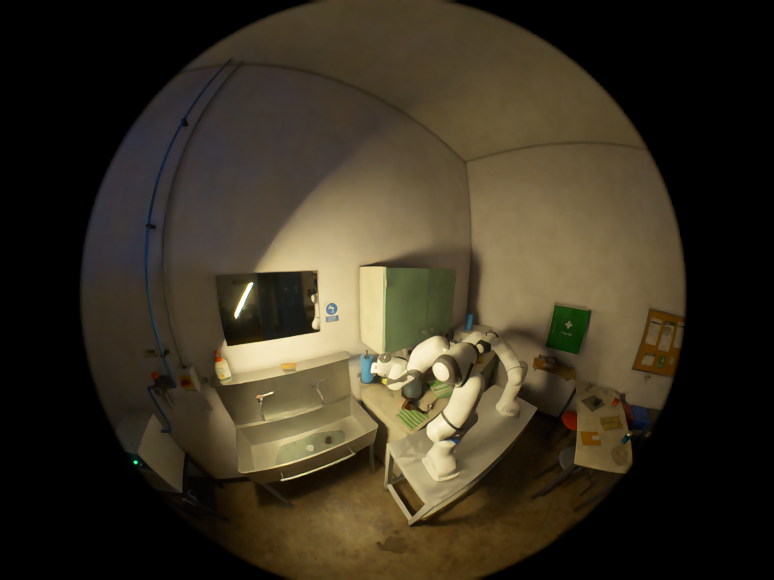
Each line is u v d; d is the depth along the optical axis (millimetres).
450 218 1790
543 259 1414
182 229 443
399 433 918
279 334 872
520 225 1579
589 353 929
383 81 725
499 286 1921
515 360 838
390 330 1010
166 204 330
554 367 1176
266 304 811
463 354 517
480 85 572
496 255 1908
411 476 518
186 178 371
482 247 2054
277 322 860
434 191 1561
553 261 1315
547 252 1361
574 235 1046
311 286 965
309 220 899
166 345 416
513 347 1778
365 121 953
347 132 898
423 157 1405
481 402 1000
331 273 1041
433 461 550
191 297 533
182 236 452
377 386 1330
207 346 601
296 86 532
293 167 762
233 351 705
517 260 1687
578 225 978
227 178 543
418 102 975
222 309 653
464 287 2189
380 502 729
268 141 614
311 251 941
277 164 698
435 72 560
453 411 504
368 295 1088
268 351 842
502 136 1173
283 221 807
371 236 1182
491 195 1797
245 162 578
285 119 616
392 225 1284
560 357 1245
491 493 615
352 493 808
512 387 831
